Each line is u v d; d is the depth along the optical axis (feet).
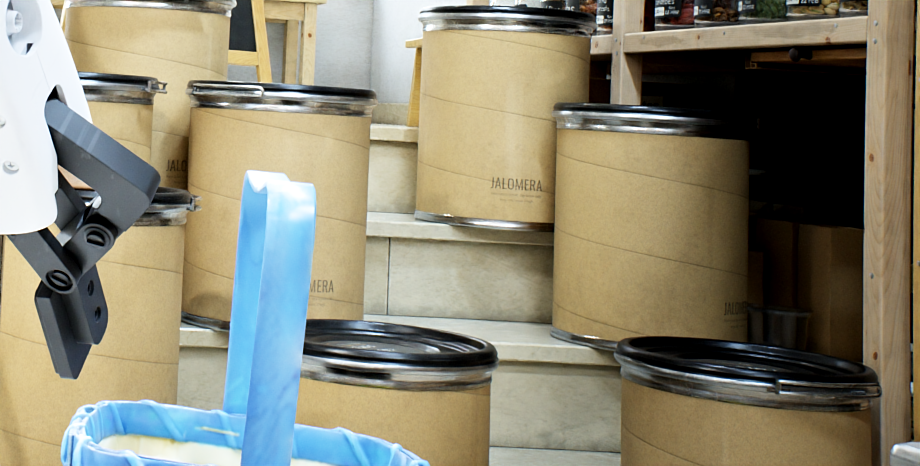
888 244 8.233
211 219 9.470
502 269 10.741
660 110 9.614
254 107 9.364
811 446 7.664
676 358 7.867
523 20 10.524
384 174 11.563
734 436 7.700
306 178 9.322
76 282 1.799
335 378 7.438
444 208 10.681
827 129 10.820
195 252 9.569
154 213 8.114
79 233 1.778
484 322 10.580
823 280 10.102
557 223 10.116
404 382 7.386
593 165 9.814
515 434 9.706
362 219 9.592
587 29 10.771
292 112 9.328
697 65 11.078
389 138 11.515
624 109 9.686
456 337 8.168
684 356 8.409
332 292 9.358
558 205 10.114
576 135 9.944
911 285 8.267
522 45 10.541
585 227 9.828
